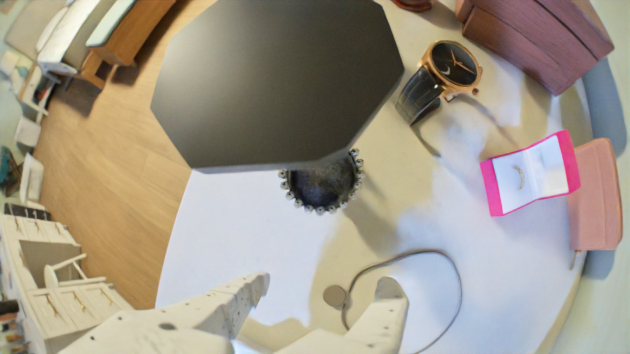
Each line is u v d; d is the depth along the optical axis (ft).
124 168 3.869
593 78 0.485
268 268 0.577
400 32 0.685
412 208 0.575
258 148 0.187
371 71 0.193
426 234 0.558
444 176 0.582
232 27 0.219
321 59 0.199
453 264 0.526
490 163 0.522
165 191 3.668
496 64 0.635
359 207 0.588
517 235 0.521
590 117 0.548
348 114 0.186
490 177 0.530
